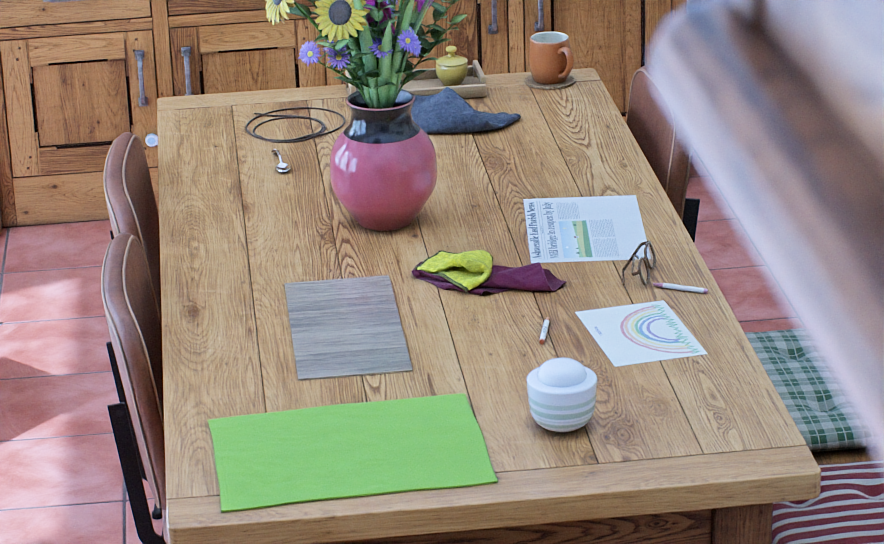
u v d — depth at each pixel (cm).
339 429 343.3
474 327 374.9
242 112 472.2
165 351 369.9
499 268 394.9
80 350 552.3
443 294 387.1
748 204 63.2
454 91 464.9
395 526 322.1
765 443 335.7
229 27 611.4
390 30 394.6
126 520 477.0
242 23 611.5
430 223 415.4
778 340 429.2
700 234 606.3
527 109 468.8
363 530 321.7
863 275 55.8
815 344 57.0
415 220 416.9
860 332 54.1
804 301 57.8
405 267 397.8
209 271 398.6
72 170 621.0
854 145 63.2
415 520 322.1
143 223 434.3
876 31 60.2
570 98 474.1
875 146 61.2
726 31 72.7
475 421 344.1
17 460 501.9
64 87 612.9
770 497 327.7
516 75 488.3
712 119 67.9
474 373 359.6
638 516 334.0
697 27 73.5
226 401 353.1
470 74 486.4
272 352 368.5
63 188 622.5
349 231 413.1
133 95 615.2
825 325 56.0
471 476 328.8
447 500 323.3
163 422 368.9
